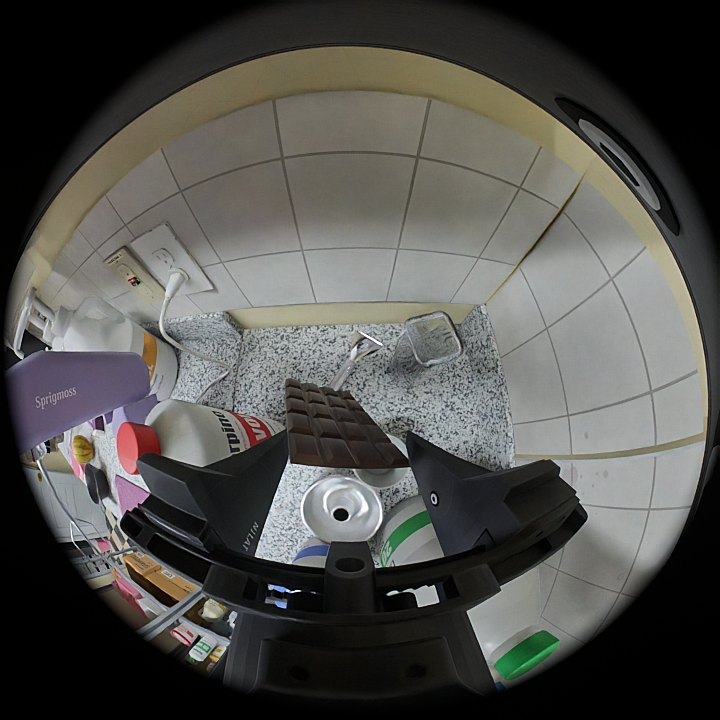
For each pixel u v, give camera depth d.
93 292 0.136
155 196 0.088
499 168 0.110
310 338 0.373
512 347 0.262
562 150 0.070
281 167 0.115
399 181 0.138
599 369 0.116
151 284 0.185
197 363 0.338
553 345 0.182
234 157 0.093
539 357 0.207
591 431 0.116
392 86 0.062
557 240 0.150
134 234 0.109
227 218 0.147
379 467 0.100
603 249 0.093
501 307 0.282
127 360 0.118
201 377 0.328
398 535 0.185
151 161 0.055
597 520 0.066
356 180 0.136
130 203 0.075
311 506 0.253
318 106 0.071
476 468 0.069
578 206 0.104
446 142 0.099
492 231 0.181
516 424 0.244
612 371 0.099
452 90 0.058
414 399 0.343
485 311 0.325
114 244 0.100
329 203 0.156
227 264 0.205
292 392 0.156
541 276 0.190
